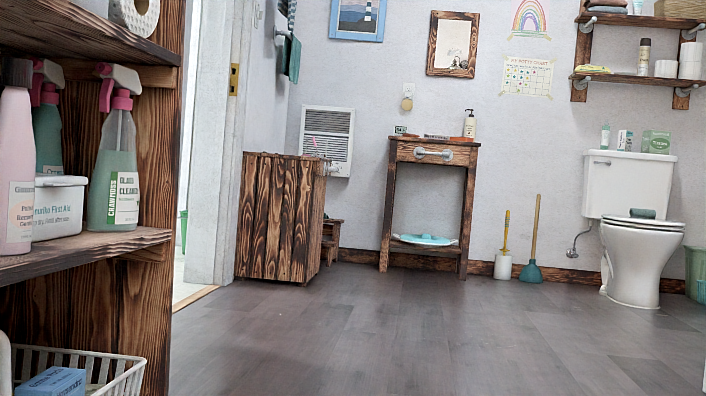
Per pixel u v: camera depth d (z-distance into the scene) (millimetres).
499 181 4236
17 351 1222
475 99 4230
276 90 3969
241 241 3344
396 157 4235
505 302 3383
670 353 2608
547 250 4227
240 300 2897
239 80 3139
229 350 2140
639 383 2166
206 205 3168
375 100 4282
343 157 4240
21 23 870
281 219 3416
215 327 2409
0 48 1136
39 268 776
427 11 4236
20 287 1217
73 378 1010
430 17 4235
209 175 3162
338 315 2768
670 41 4122
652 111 4145
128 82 1086
